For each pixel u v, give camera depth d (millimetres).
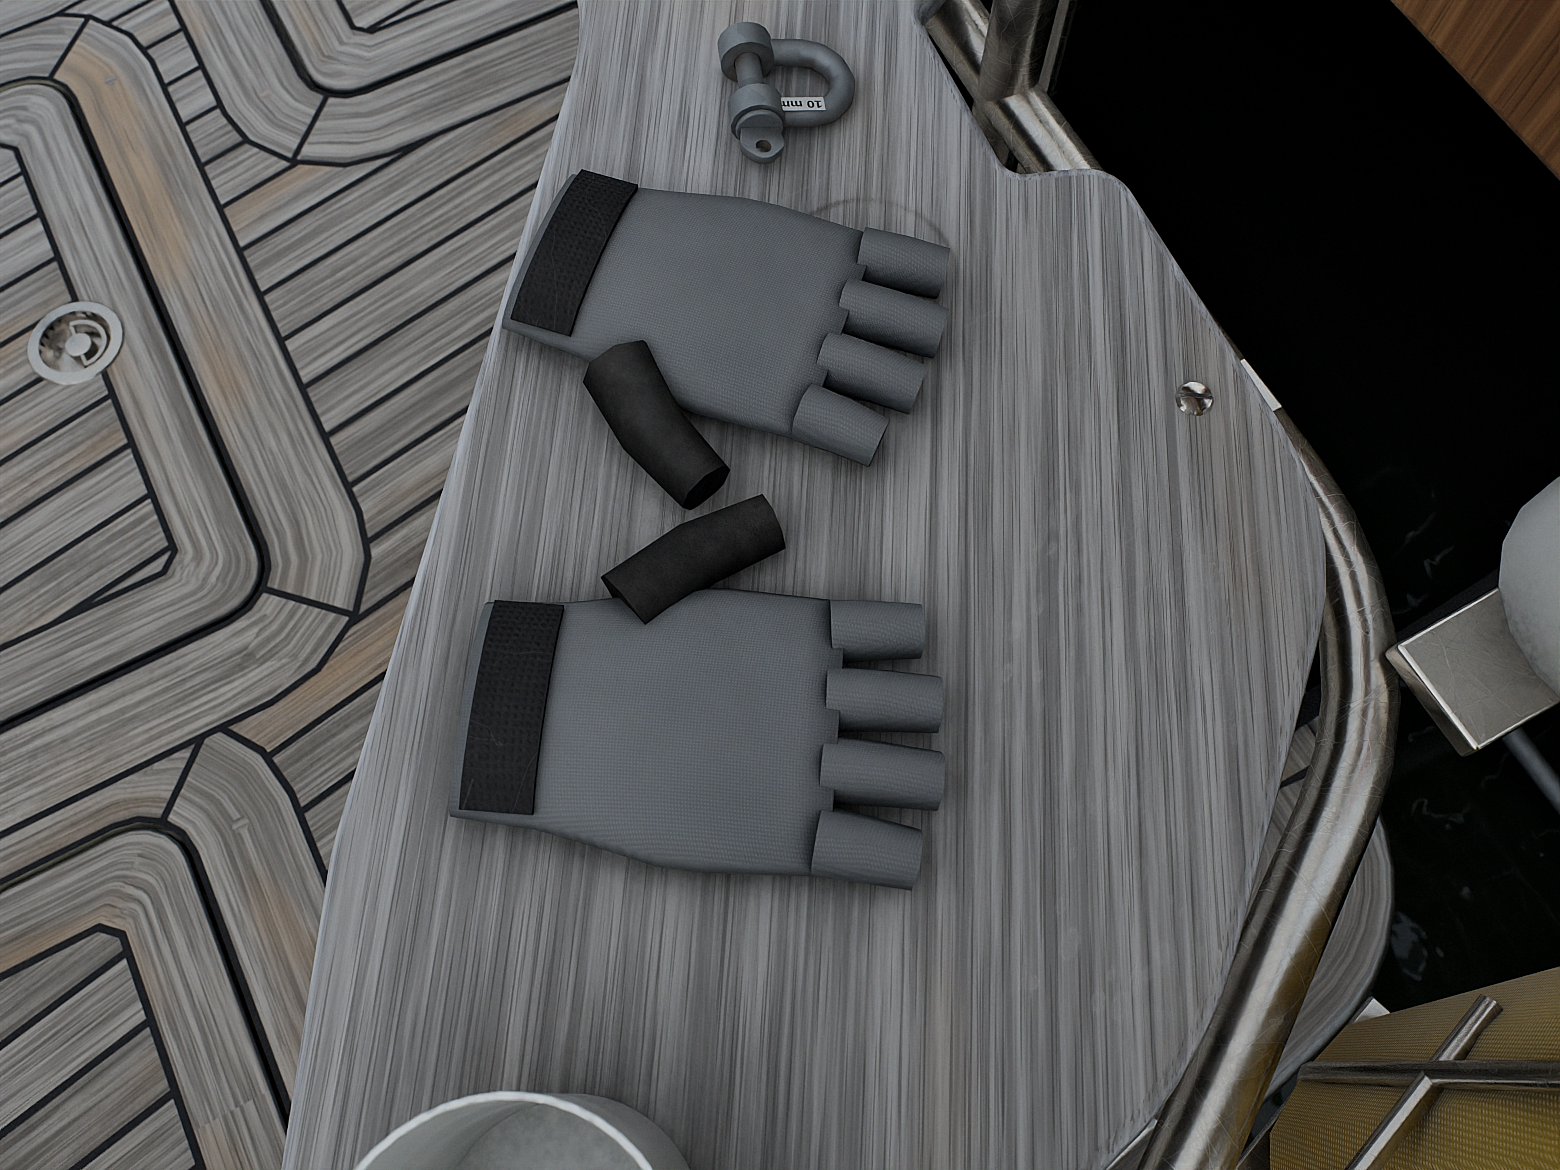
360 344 830
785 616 394
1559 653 398
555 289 433
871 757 374
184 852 712
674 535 400
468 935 375
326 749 732
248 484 794
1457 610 420
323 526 783
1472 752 405
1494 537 1910
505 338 450
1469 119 2194
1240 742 395
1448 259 2090
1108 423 436
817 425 416
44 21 932
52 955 691
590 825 372
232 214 868
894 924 376
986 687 402
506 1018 367
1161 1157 375
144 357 828
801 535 421
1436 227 2113
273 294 845
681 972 371
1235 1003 389
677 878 381
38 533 783
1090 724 397
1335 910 400
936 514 424
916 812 388
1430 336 2037
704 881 381
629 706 380
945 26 534
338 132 893
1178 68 2239
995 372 443
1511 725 405
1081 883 380
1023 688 402
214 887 704
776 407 422
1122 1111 357
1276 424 436
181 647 755
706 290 433
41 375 822
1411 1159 387
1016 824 386
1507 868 1732
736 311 430
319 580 770
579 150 479
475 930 376
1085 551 419
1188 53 2251
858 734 397
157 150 888
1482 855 1738
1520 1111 344
